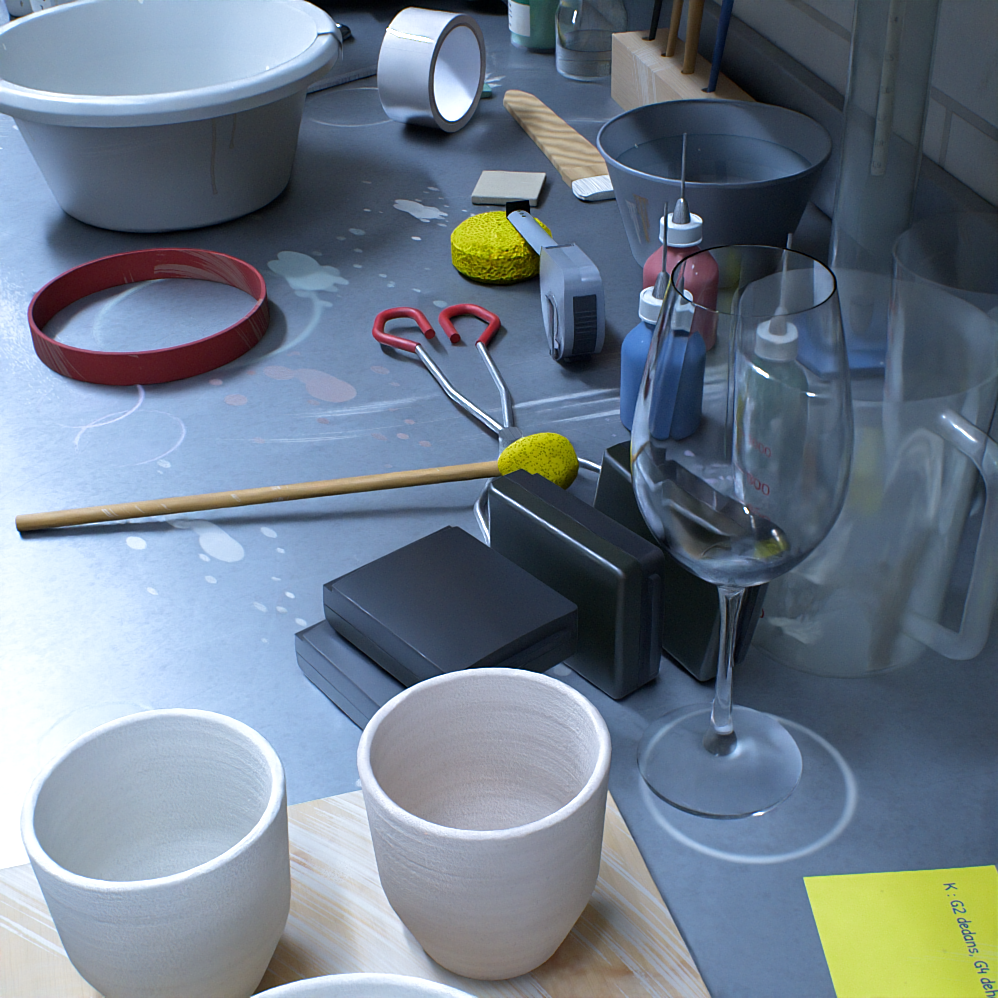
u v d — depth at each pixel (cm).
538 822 49.1
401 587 67.6
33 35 118.2
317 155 124.8
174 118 103.0
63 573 78.4
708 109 108.9
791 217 100.9
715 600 67.2
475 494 83.5
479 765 57.3
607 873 58.6
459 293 103.6
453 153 124.5
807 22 114.6
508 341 97.8
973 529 79.6
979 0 92.1
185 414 91.3
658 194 98.5
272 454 87.4
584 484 84.0
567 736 55.1
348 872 59.0
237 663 72.2
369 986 46.0
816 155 103.7
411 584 67.7
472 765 57.3
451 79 130.8
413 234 111.6
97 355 93.3
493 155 123.9
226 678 71.3
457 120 128.2
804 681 70.2
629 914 56.9
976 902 59.2
